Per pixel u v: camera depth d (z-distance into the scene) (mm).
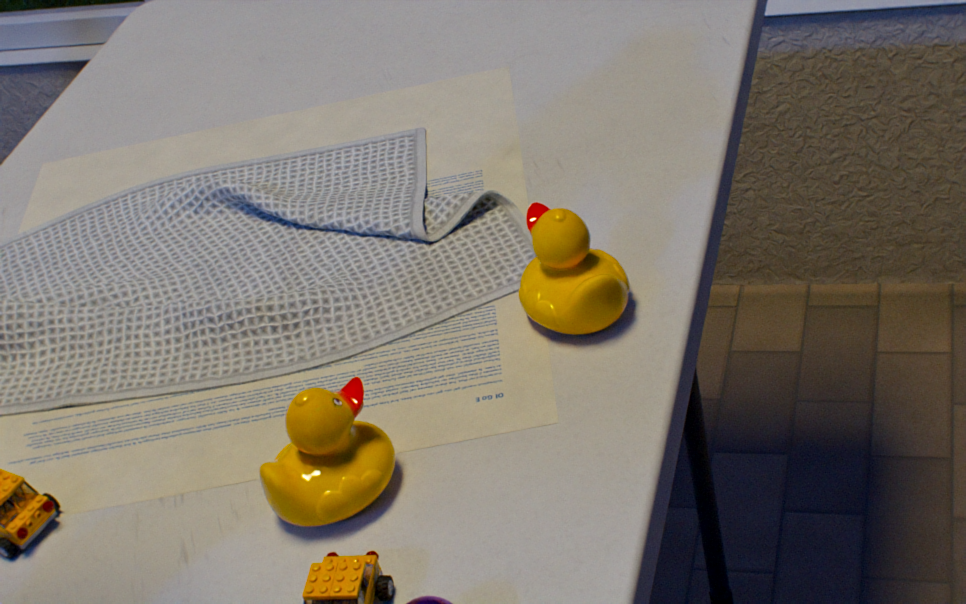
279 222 1173
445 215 1118
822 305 2097
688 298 996
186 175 1263
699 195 1087
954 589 1664
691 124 1166
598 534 843
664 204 1087
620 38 1301
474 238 1099
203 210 1200
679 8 1322
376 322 1042
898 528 1750
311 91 1342
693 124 1165
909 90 1899
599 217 1091
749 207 2078
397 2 1453
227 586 871
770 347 2050
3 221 1271
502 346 995
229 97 1367
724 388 2003
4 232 1255
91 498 959
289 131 1291
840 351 2014
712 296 2164
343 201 1155
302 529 896
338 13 1461
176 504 938
